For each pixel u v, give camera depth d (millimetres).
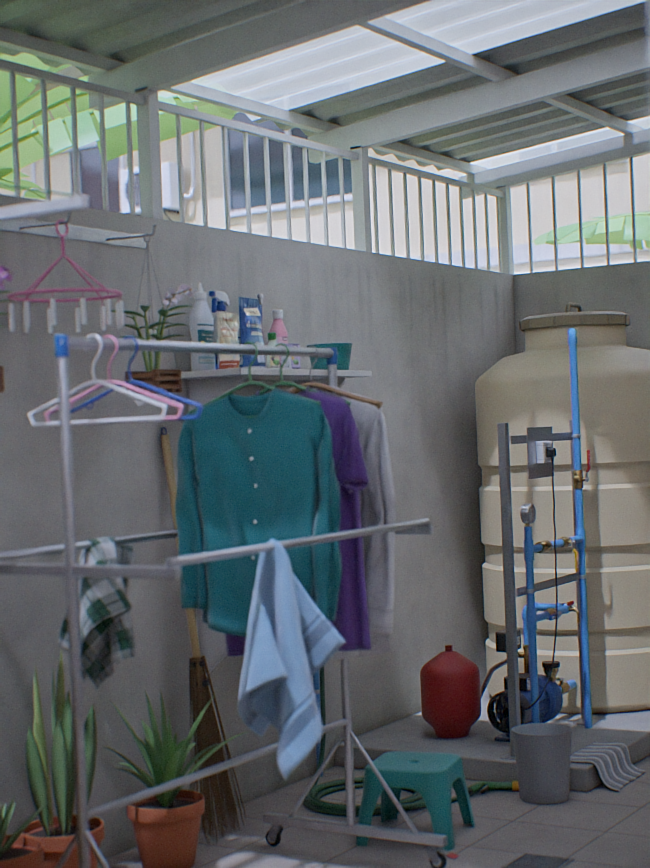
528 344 5981
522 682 5188
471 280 6353
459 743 5220
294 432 3728
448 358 6148
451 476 6137
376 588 3926
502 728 5176
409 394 5855
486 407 5883
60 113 6274
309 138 5796
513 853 4131
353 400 3965
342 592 3822
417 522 3946
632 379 5633
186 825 4078
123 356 4382
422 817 4552
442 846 3985
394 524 3848
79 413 4210
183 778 3513
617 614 5614
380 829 4092
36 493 4051
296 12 4269
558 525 5643
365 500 3961
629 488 5626
